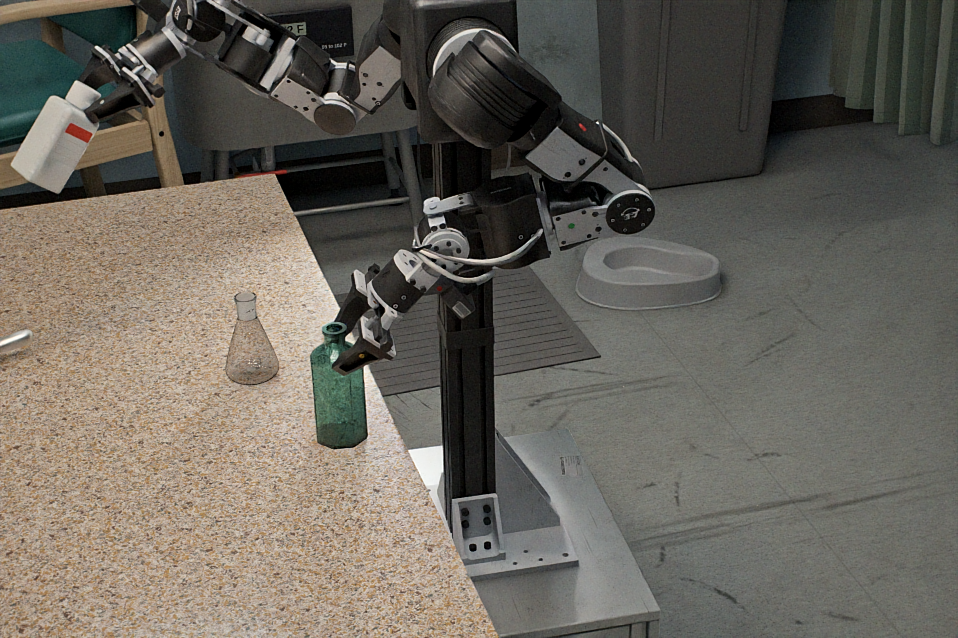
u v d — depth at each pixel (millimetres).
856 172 4394
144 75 1938
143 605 1613
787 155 4513
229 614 1598
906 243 3979
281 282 2268
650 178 4279
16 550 1700
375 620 1585
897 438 3167
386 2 1910
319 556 1683
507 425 3237
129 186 4176
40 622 1591
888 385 3354
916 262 3881
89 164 3170
